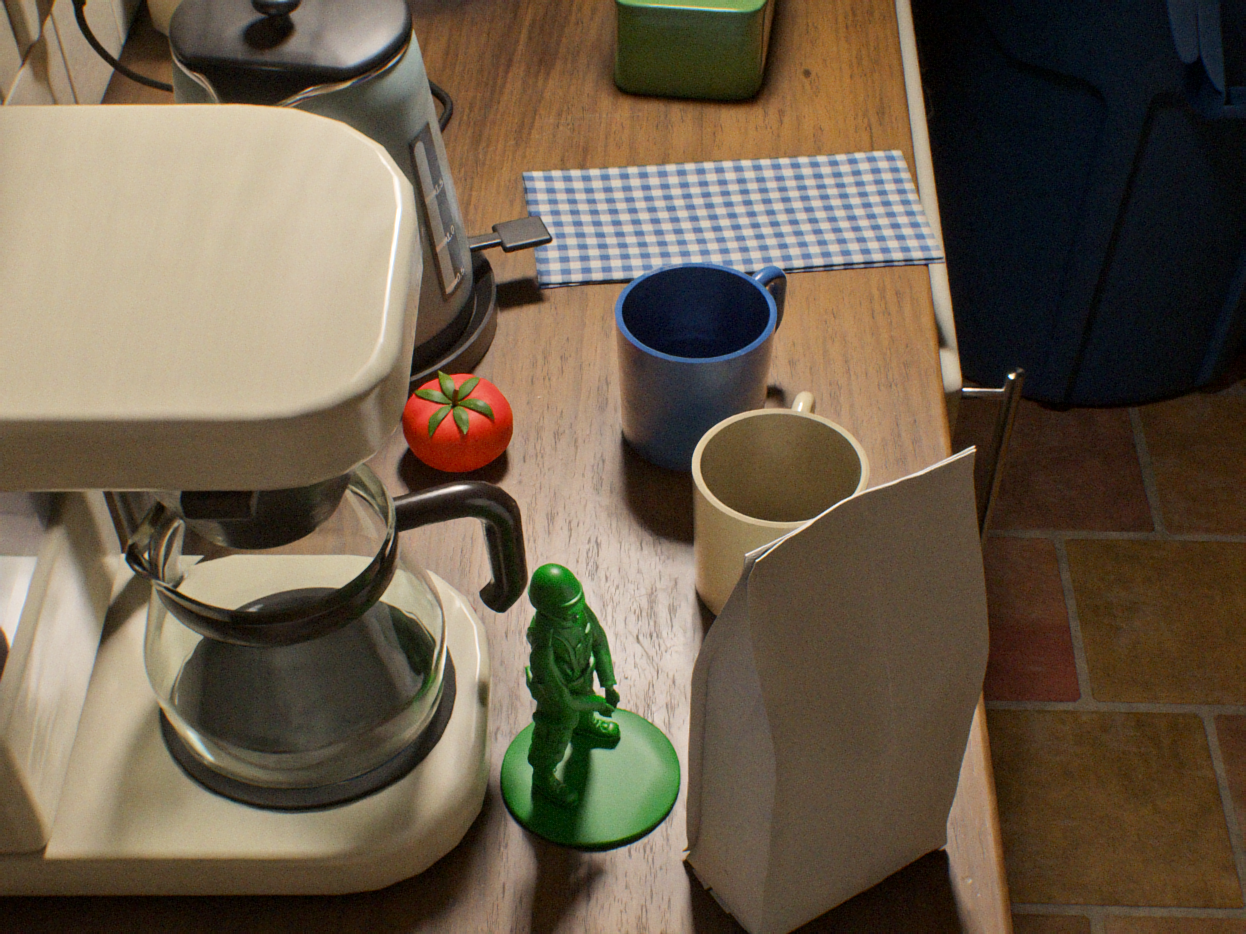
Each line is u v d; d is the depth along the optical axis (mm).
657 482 991
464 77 1261
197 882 797
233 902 813
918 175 1275
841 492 911
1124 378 2238
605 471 997
